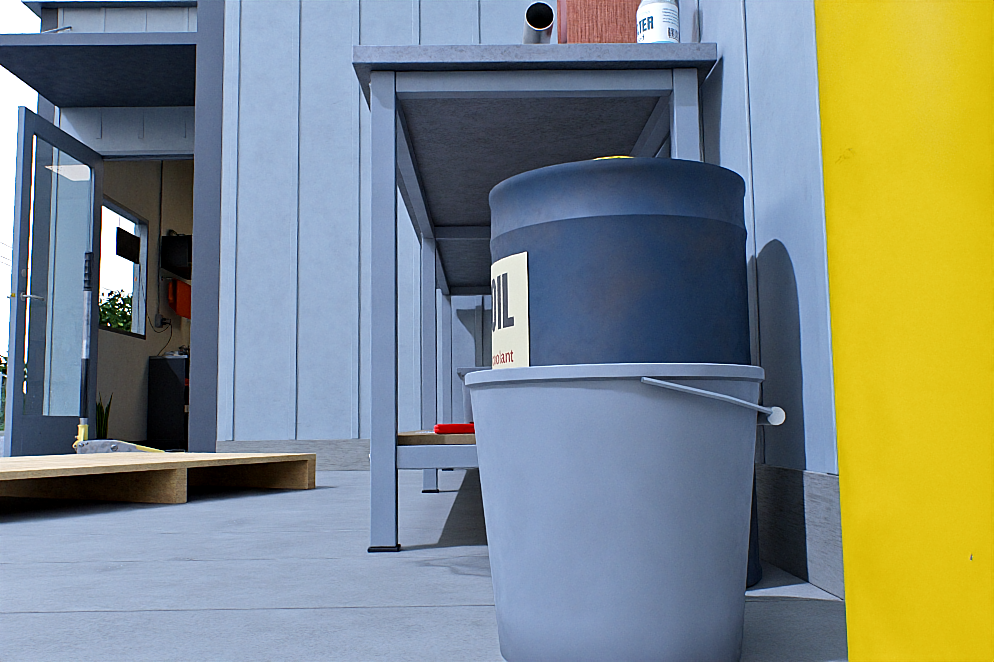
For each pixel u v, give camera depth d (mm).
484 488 848
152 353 8159
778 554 1317
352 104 4410
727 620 783
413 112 1846
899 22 326
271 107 4411
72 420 5822
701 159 1751
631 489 747
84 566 1420
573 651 759
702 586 762
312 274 4328
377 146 1607
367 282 4327
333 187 4373
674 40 1705
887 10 331
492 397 812
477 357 4289
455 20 4466
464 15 4470
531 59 1596
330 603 1101
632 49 1599
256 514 2212
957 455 304
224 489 3094
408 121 1900
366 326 4306
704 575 763
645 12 1713
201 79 4418
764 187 1381
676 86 1624
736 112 1528
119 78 5825
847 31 348
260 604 1101
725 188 1202
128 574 1338
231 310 4299
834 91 357
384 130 1610
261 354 4286
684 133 1616
